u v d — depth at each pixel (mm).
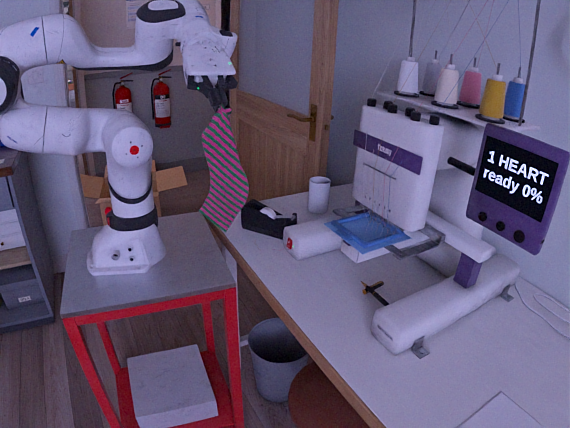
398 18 1214
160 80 3110
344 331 800
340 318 838
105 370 1531
